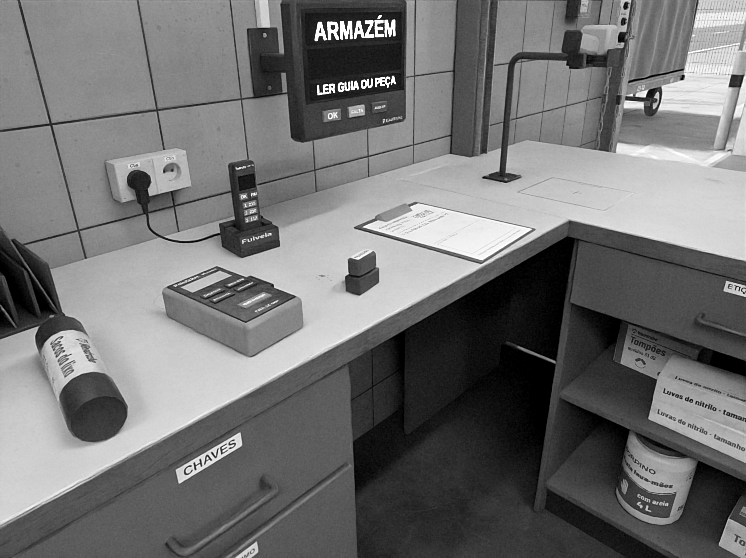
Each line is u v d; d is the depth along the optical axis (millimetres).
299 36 961
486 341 2210
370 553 1549
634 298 1219
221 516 739
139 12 1045
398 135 1663
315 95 1020
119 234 1141
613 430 1807
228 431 707
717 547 1410
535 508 1661
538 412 2079
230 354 782
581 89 2427
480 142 1834
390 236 1172
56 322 745
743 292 1065
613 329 1655
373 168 1626
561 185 1504
